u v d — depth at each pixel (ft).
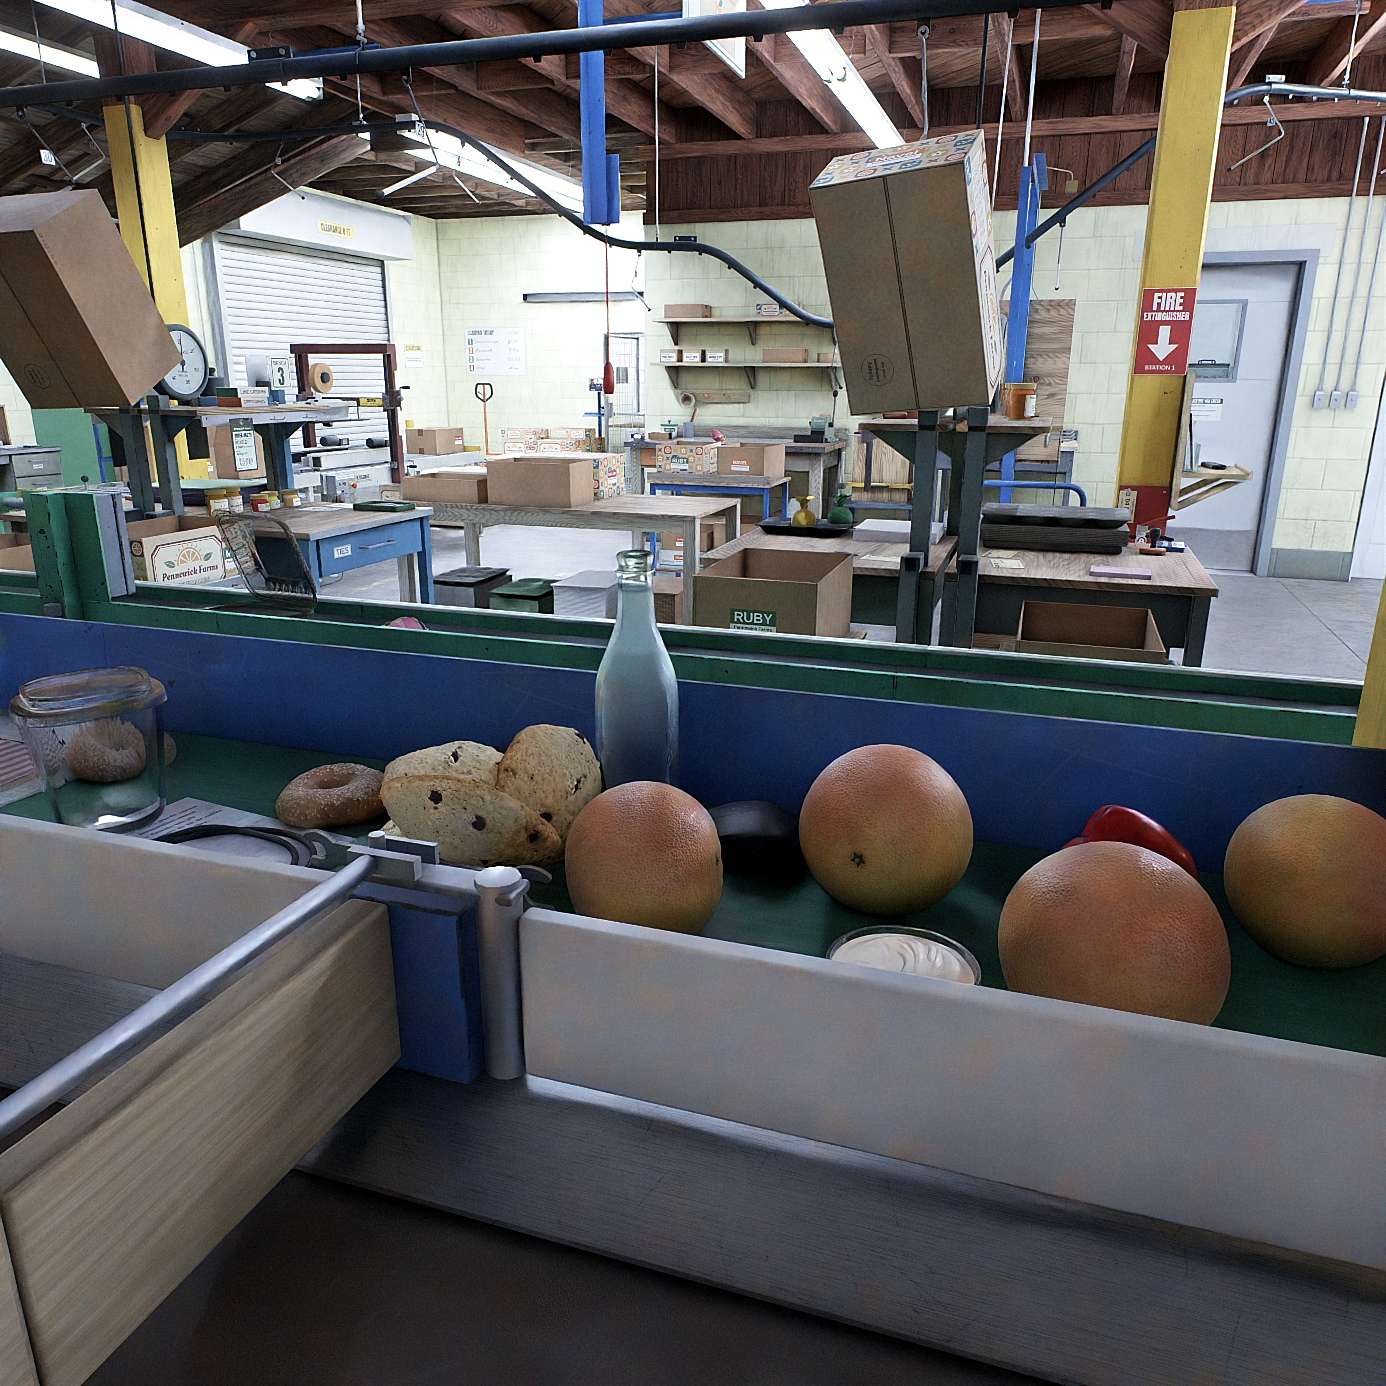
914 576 8.609
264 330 36.627
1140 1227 1.417
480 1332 1.302
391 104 22.604
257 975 1.434
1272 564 23.943
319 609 7.955
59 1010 1.901
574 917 1.592
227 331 34.770
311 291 38.748
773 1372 1.247
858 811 2.059
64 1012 1.896
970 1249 1.396
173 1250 1.265
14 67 21.186
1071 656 6.969
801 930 2.142
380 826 2.621
